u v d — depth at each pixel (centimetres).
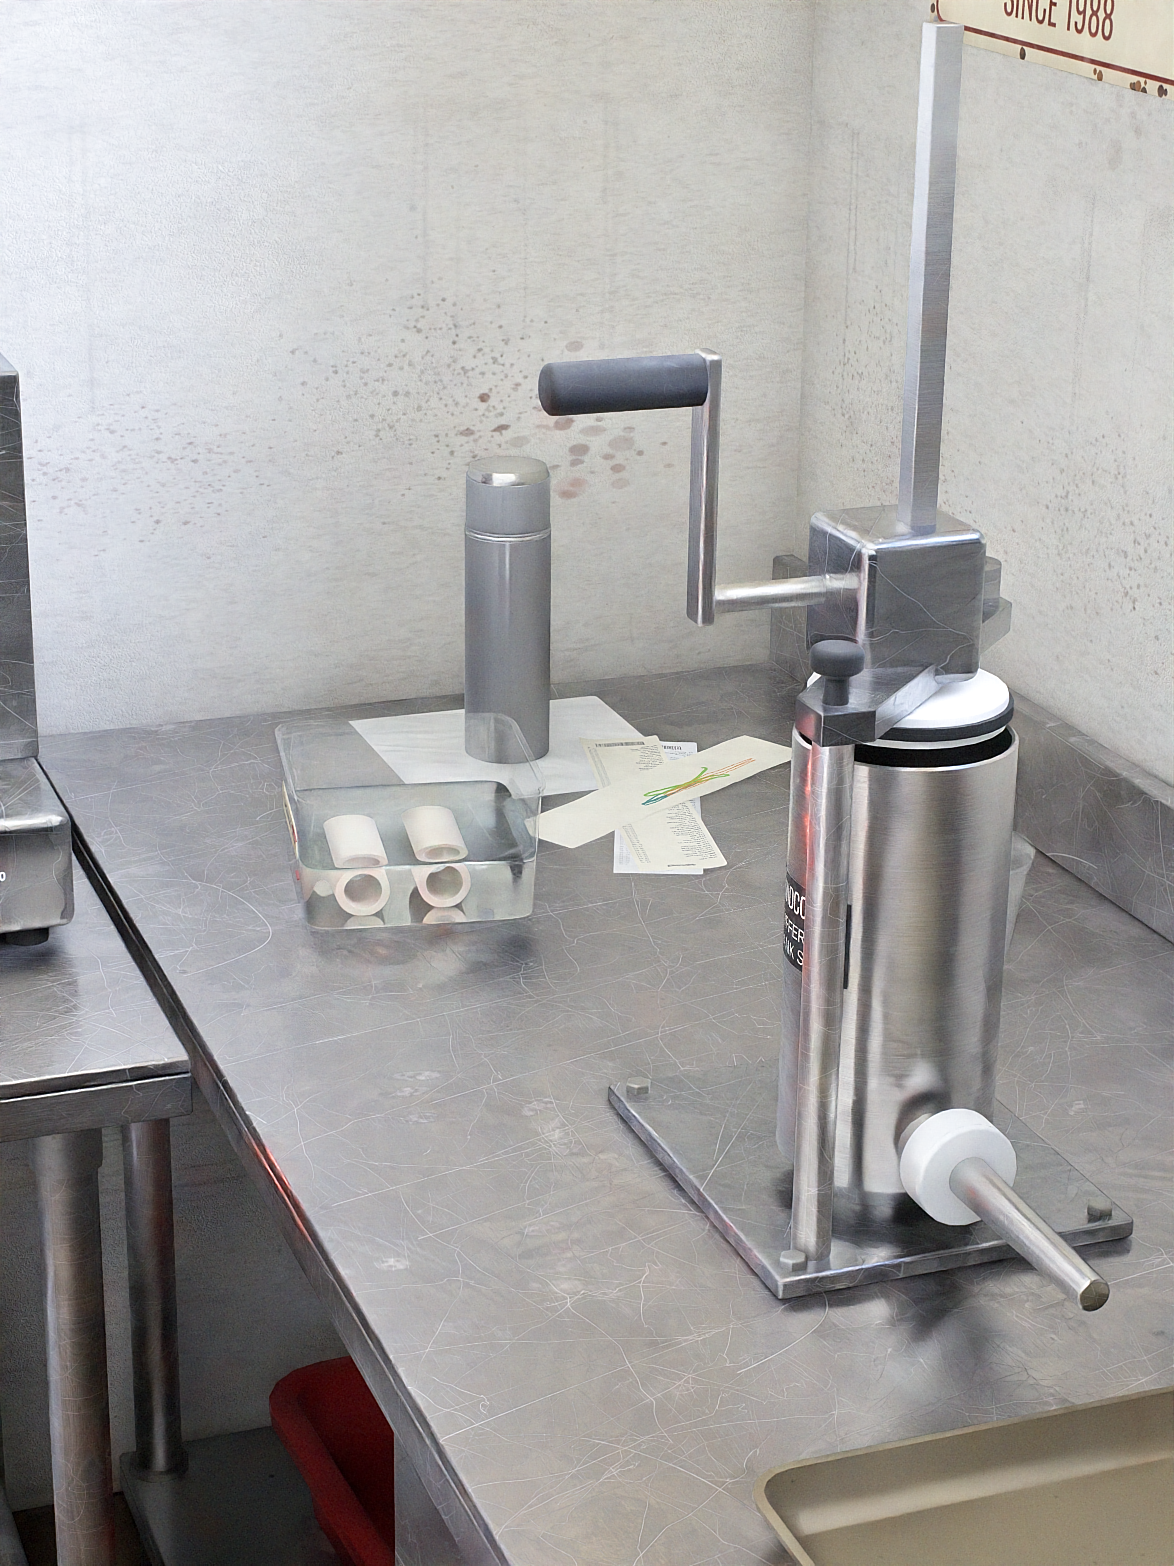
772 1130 174.6
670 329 253.7
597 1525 138.0
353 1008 193.3
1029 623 225.0
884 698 150.6
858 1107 162.2
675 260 251.8
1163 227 201.1
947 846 156.8
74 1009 192.6
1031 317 219.6
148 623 245.7
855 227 246.1
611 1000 195.0
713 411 151.9
